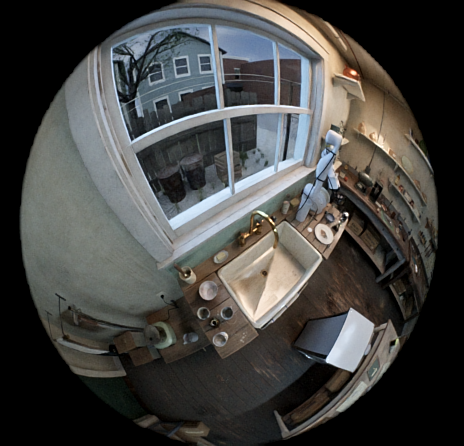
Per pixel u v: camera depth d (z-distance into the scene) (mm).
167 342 752
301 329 1179
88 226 309
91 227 321
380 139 760
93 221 320
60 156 110
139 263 589
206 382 850
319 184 763
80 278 340
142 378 711
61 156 114
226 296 775
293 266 1117
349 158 1525
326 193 1017
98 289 460
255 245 983
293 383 699
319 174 721
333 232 960
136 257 556
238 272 1127
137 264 583
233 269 998
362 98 515
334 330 590
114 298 585
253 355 1077
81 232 290
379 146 776
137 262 577
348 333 459
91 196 276
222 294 785
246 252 956
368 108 652
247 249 968
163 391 645
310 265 995
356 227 1555
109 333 758
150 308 933
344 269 1520
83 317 273
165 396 584
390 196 961
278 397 591
